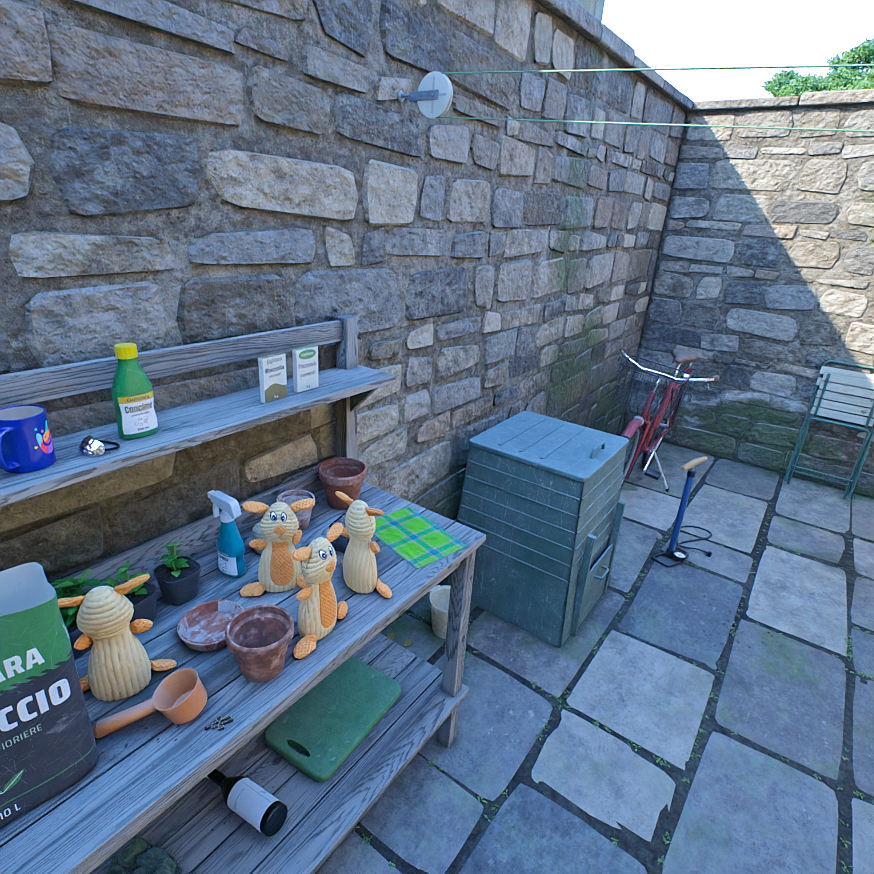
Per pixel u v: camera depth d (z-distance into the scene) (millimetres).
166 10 1084
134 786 878
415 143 1759
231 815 1428
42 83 963
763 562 3082
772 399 4130
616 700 2135
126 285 1171
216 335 1369
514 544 2397
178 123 1171
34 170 993
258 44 1258
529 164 2364
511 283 2514
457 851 1599
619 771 1861
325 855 1355
